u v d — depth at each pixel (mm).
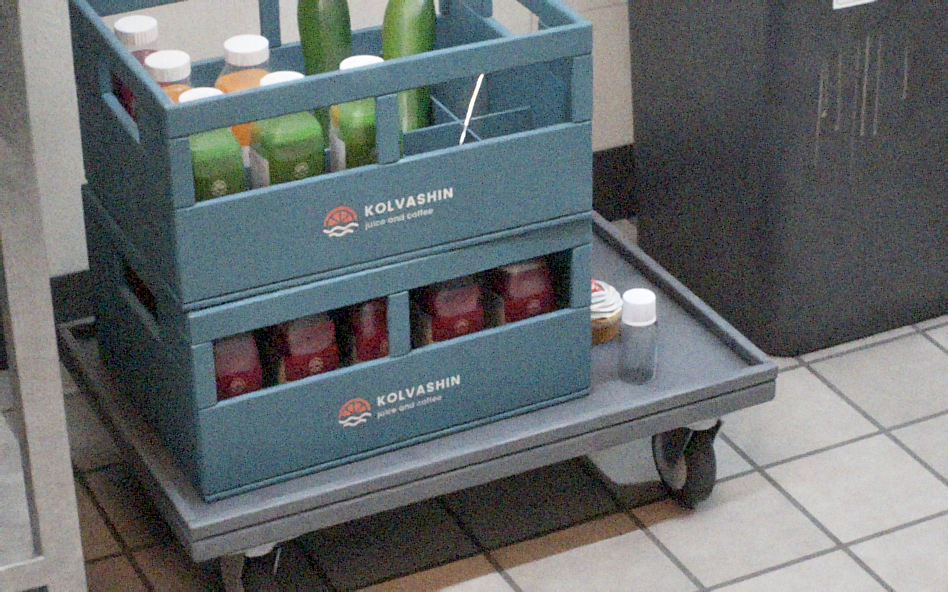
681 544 2347
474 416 2249
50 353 1912
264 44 2135
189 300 2056
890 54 2509
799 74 2471
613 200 2943
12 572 1989
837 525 2369
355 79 2029
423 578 2305
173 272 2056
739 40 2519
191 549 2106
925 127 2581
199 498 2159
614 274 2518
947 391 2589
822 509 2395
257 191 2040
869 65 2503
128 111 2194
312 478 2185
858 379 2615
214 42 2607
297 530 2143
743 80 2534
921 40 2519
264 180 2082
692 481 2360
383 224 2107
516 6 2760
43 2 2494
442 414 2230
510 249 2182
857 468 2459
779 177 2540
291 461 2173
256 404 2127
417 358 2188
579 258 2224
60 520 1987
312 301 2107
